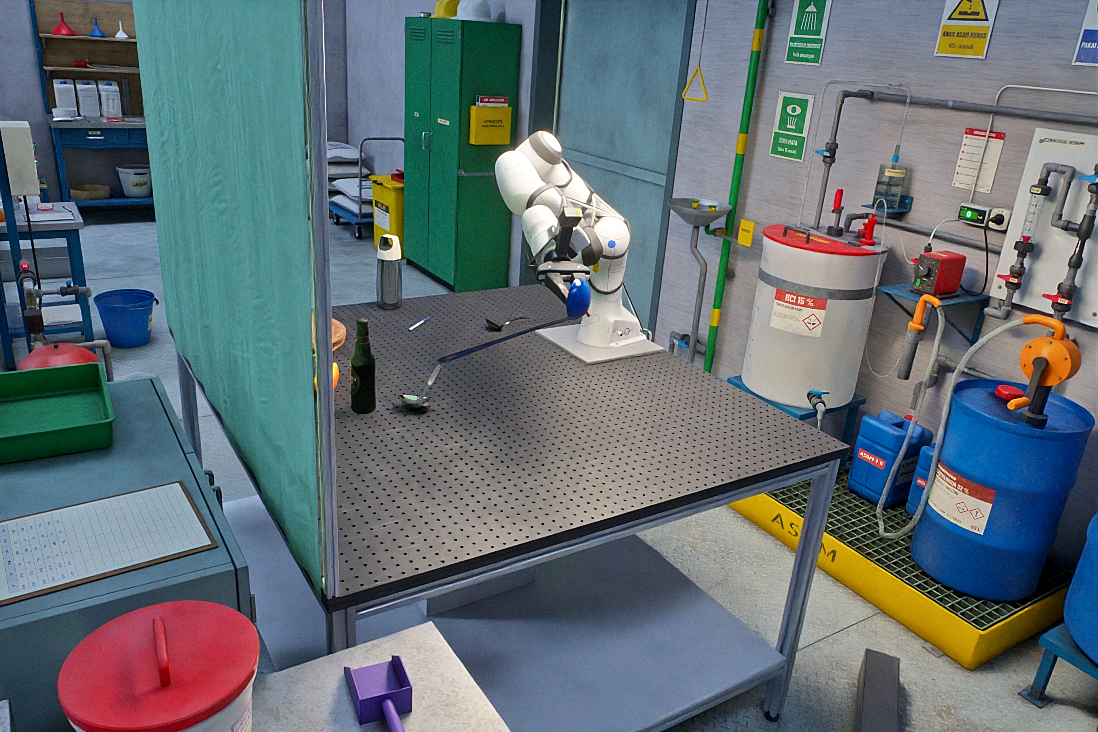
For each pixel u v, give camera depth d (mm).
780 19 3637
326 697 1248
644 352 2505
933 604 2660
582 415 2079
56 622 1118
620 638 2267
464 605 2350
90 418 1634
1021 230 2821
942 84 3059
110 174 7369
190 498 1395
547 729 1951
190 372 2309
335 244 6926
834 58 3434
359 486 1685
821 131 3540
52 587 1160
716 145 4072
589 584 2481
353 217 7108
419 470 1763
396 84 7192
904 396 3383
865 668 2418
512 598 2394
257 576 2405
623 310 2535
